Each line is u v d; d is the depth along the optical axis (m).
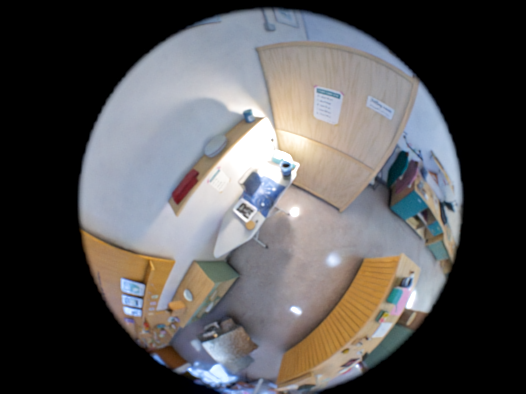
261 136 1.103
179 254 0.877
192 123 0.518
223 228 1.085
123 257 0.284
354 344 0.299
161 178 0.519
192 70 0.261
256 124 0.736
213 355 0.450
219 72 0.394
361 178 0.983
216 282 1.036
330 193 1.573
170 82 0.223
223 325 1.092
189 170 0.679
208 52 0.211
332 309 1.186
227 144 0.695
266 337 1.130
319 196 1.813
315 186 1.685
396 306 0.340
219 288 1.309
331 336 0.645
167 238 0.708
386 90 0.211
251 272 1.671
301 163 1.461
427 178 0.675
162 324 0.613
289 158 1.143
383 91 0.236
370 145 0.651
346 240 1.587
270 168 1.255
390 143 0.488
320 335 0.814
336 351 0.344
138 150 0.306
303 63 0.401
